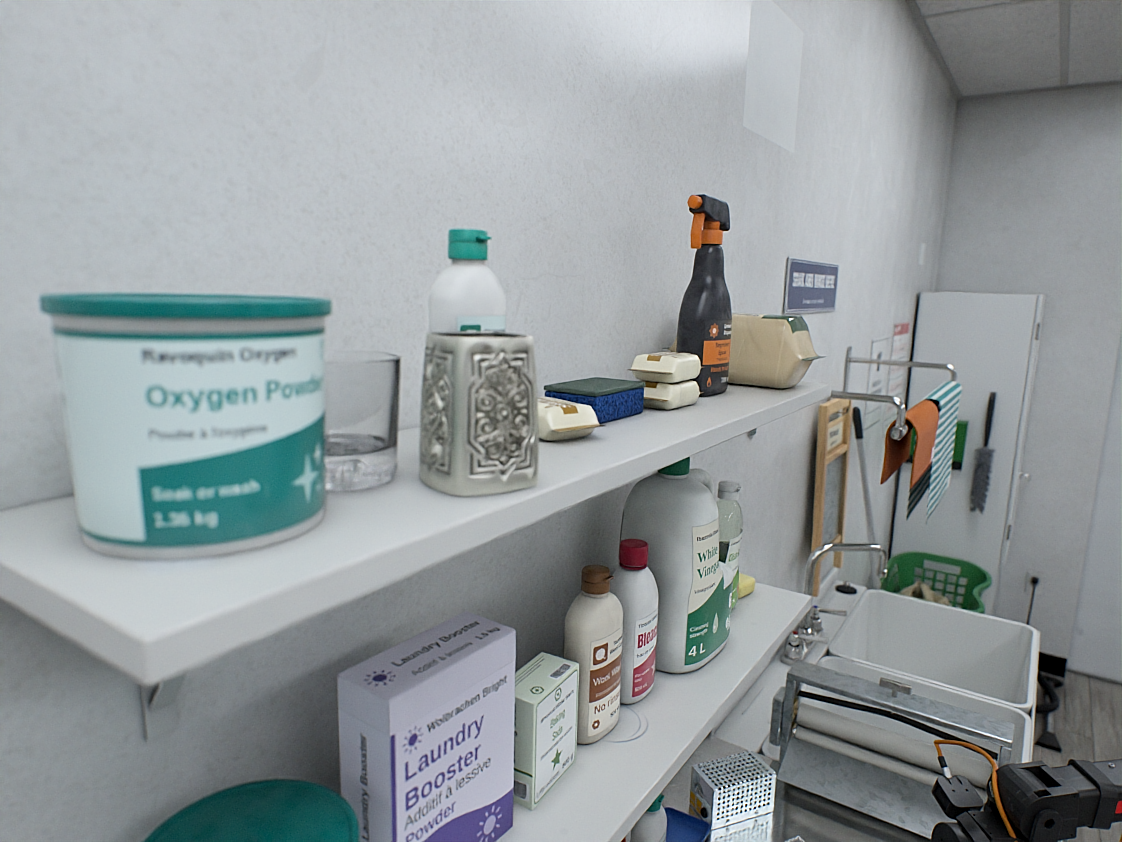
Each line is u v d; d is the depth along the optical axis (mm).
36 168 455
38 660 490
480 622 687
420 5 694
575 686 787
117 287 502
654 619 929
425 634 661
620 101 1010
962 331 3185
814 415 2066
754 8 1356
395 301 713
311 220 623
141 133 503
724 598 1041
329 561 389
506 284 852
